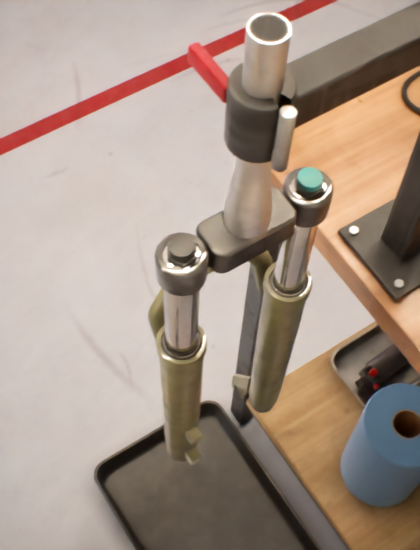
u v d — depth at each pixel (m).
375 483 1.523
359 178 1.067
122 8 2.485
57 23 2.448
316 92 0.612
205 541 1.747
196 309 0.786
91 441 1.845
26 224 2.110
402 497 1.587
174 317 0.785
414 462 1.420
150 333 1.976
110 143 2.241
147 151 2.232
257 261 0.914
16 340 1.956
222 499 1.791
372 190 1.059
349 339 1.796
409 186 0.909
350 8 2.517
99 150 2.229
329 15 2.499
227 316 2.004
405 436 1.544
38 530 1.748
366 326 2.004
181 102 2.317
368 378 1.710
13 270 2.045
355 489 1.606
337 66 0.620
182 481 1.807
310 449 1.675
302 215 0.758
